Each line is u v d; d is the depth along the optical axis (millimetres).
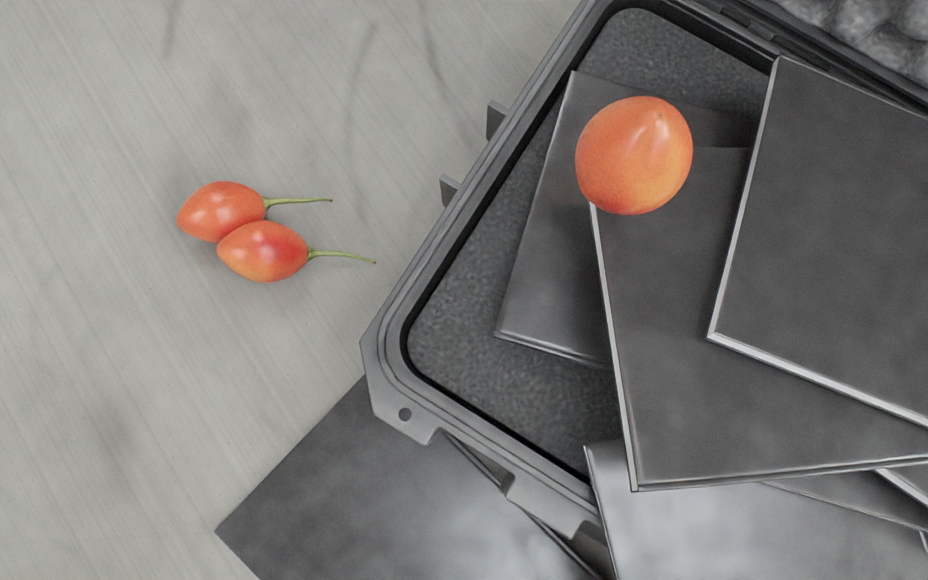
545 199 397
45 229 545
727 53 441
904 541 354
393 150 554
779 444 307
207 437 514
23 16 581
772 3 405
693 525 356
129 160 555
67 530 502
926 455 315
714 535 355
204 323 530
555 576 484
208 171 553
